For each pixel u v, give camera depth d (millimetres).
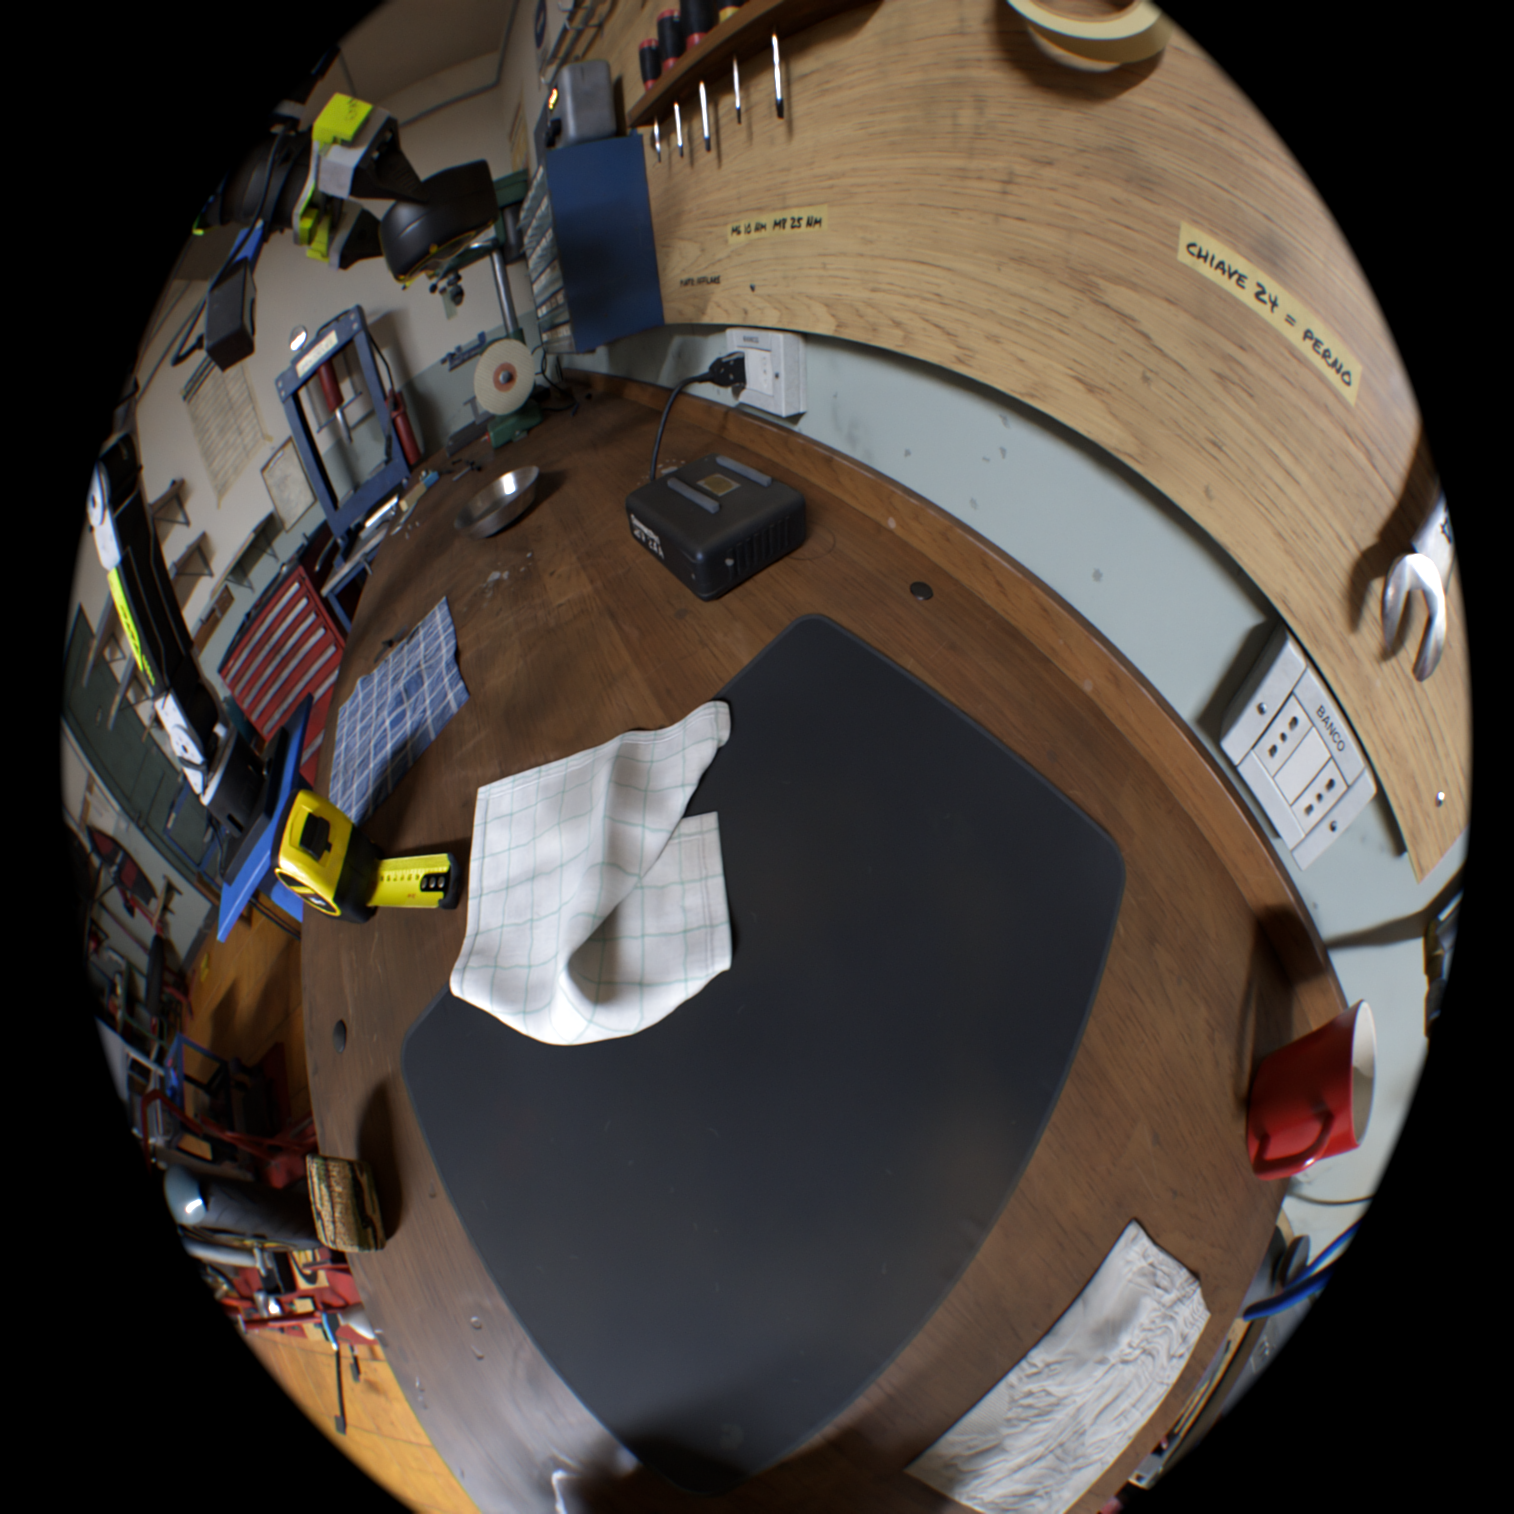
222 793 155
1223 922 151
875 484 364
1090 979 159
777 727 257
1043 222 112
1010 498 268
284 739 269
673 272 415
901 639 298
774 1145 142
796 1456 50
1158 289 81
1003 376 200
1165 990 145
